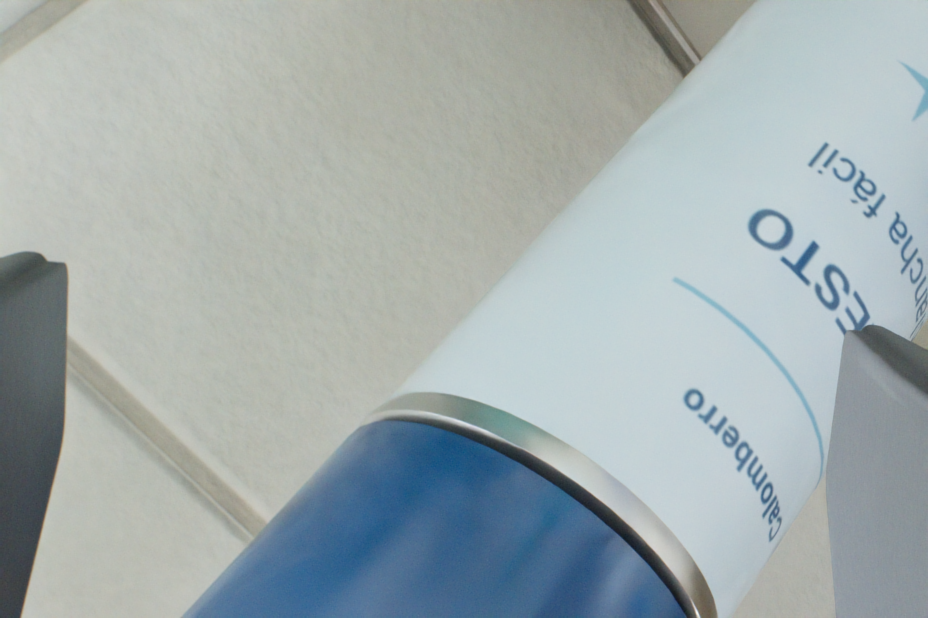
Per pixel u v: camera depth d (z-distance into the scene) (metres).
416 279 0.310
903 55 0.247
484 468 0.190
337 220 0.299
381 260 0.305
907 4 0.253
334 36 0.302
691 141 0.230
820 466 0.229
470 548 0.183
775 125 0.232
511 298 0.213
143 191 0.273
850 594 0.100
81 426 0.261
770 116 0.233
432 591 0.179
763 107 0.234
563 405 0.197
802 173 0.228
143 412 0.269
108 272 0.267
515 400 0.197
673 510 0.199
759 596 0.367
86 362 0.263
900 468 0.092
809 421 0.221
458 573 0.181
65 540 0.258
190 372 0.276
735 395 0.209
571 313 0.207
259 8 0.292
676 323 0.209
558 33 0.341
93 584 0.260
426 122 0.315
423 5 0.317
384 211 0.306
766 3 0.259
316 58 0.299
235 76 0.287
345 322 0.298
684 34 0.361
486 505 0.187
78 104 0.266
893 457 0.094
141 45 0.275
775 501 0.216
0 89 0.258
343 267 0.299
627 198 0.223
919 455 0.089
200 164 0.281
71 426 0.260
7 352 0.082
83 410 0.262
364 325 0.301
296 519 0.190
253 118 0.289
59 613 0.256
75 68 0.267
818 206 0.227
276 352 0.287
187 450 0.274
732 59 0.246
